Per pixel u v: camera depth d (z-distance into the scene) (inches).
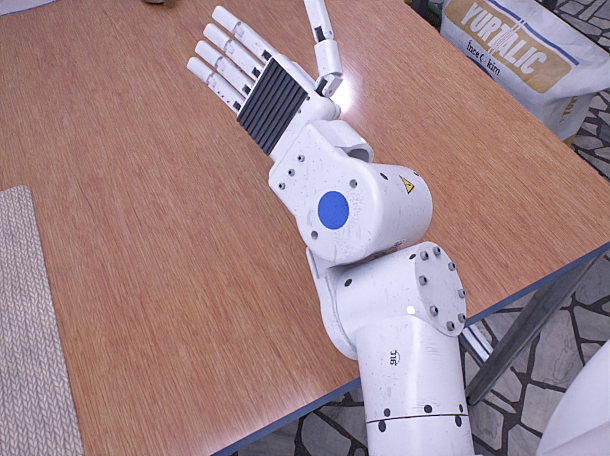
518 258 23.45
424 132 28.24
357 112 29.24
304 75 18.92
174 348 21.16
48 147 27.99
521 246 23.83
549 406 48.14
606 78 40.44
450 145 27.64
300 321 21.79
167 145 27.93
